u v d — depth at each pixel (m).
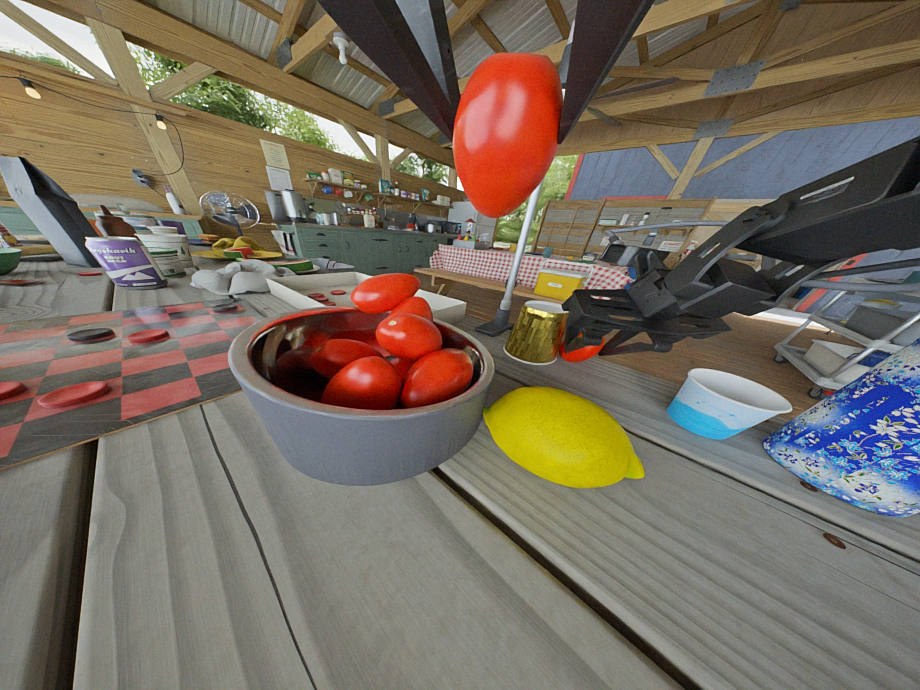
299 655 0.088
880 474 0.148
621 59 2.951
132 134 1.898
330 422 0.108
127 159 1.931
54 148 1.702
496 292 3.355
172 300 0.420
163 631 0.090
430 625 0.097
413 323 0.170
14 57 1.490
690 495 0.158
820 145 3.129
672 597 0.111
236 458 0.157
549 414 0.144
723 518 0.146
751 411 0.180
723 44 2.640
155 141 1.988
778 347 1.794
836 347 1.553
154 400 0.195
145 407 0.188
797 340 2.392
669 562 0.123
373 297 0.215
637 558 0.124
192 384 0.217
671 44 2.820
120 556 0.109
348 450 0.122
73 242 0.551
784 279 0.151
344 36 1.758
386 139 3.305
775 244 0.130
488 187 0.110
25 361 0.228
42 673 0.081
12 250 0.496
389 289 0.219
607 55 0.065
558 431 0.136
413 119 3.607
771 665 0.095
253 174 2.502
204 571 0.106
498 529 0.132
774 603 0.112
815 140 3.137
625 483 0.163
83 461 0.151
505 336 0.388
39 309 0.343
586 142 3.679
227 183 2.395
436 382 0.152
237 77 2.140
